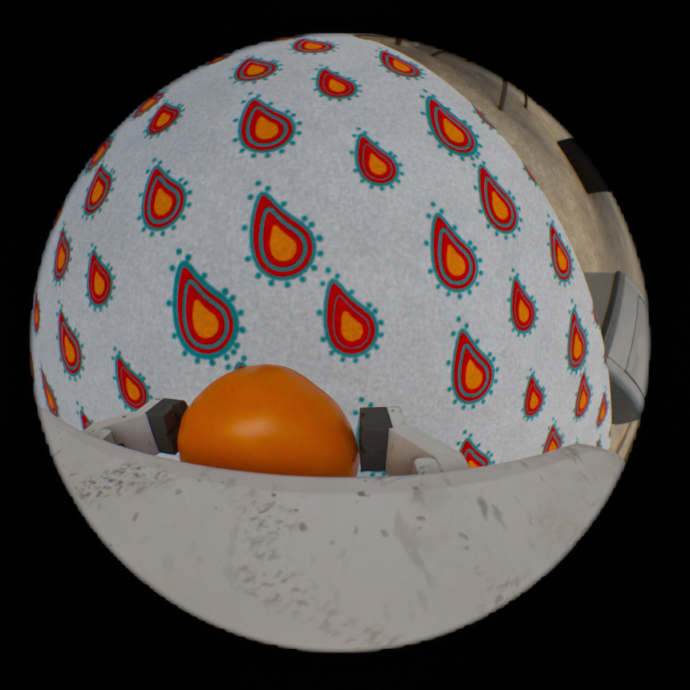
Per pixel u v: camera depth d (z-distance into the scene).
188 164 0.209
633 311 0.379
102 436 0.060
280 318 0.246
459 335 0.271
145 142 0.191
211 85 0.188
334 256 0.244
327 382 0.260
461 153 0.242
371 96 0.219
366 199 0.239
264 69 0.194
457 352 0.274
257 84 0.199
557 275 0.280
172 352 0.236
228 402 0.077
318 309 0.249
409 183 0.241
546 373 0.298
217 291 0.234
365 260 0.248
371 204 0.240
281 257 0.238
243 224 0.228
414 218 0.247
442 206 0.249
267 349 0.248
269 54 0.186
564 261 0.280
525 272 0.272
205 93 0.190
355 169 0.233
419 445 0.069
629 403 0.353
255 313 0.242
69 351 0.214
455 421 0.287
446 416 0.284
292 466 0.074
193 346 0.238
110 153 0.180
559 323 0.291
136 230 0.212
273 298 0.242
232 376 0.087
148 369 0.235
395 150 0.234
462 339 0.272
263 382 0.082
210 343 0.240
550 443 0.323
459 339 0.272
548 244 0.272
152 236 0.216
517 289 0.274
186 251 0.224
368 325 0.257
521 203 0.259
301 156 0.224
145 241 0.215
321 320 0.251
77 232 0.193
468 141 0.240
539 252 0.272
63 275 0.198
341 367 0.260
